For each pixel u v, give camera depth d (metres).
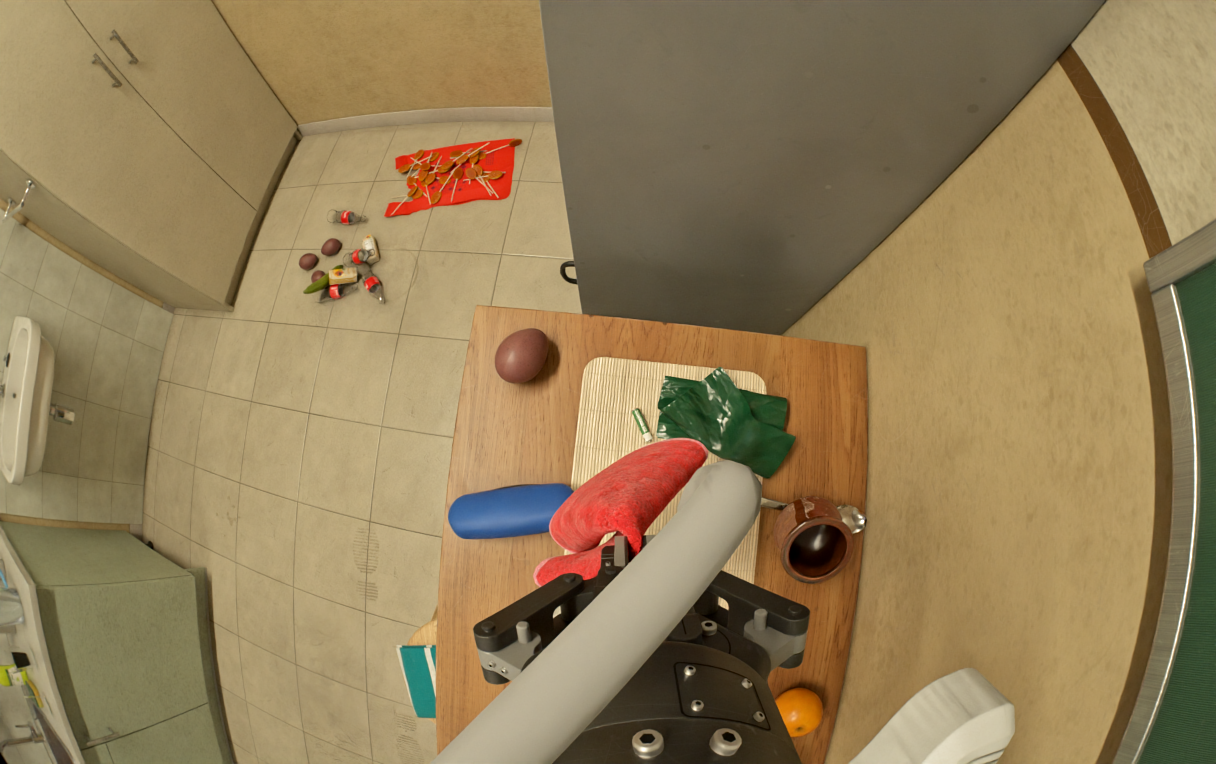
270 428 1.259
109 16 0.330
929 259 0.465
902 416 0.506
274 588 1.125
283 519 1.189
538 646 0.148
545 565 0.279
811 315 0.840
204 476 1.193
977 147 0.357
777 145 0.435
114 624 0.549
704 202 0.558
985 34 0.226
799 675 0.498
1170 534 0.115
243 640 1.055
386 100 1.429
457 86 1.392
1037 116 0.258
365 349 1.342
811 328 0.836
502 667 0.138
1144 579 0.135
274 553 1.156
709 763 0.063
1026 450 0.291
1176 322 0.130
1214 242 0.090
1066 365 0.253
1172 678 0.070
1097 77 0.171
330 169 1.515
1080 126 0.208
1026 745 0.175
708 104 0.393
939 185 0.436
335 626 1.117
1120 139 0.167
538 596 0.171
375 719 1.042
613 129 0.442
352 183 1.498
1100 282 0.214
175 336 1.314
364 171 1.513
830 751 0.462
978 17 0.214
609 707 0.082
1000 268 0.340
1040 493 0.265
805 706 0.435
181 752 0.593
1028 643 0.228
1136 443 0.172
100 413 0.914
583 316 0.605
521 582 0.520
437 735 0.455
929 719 0.056
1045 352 0.279
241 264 1.381
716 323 0.979
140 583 0.717
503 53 1.250
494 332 0.595
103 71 0.421
